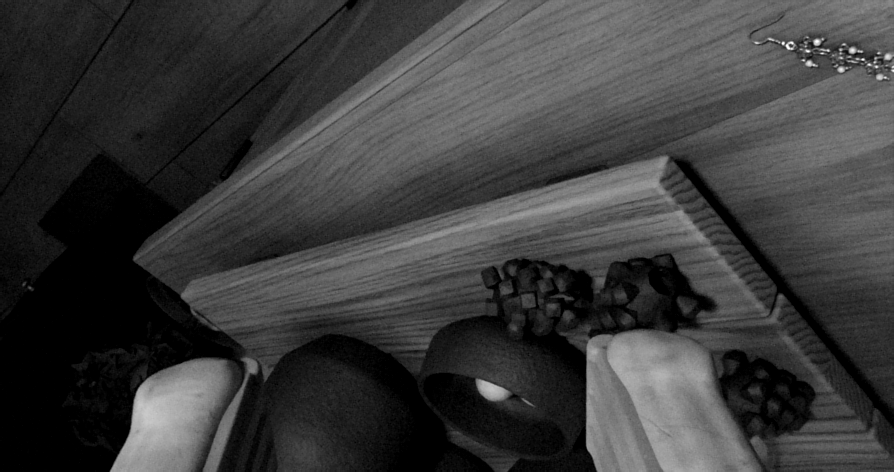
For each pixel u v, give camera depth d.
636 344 0.100
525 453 0.602
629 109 0.466
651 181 0.434
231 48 1.564
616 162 0.502
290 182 0.670
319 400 0.672
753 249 0.510
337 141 0.602
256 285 0.724
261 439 0.102
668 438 0.086
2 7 1.779
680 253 0.463
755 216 0.489
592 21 0.432
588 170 0.510
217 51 1.588
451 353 0.552
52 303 2.043
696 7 0.401
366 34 0.866
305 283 0.682
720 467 0.082
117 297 2.125
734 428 0.089
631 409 0.092
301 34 1.454
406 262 0.591
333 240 0.712
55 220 2.539
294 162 0.646
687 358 0.098
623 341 0.102
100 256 2.126
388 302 0.648
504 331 0.548
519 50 0.467
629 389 0.095
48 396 1.992
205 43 1.585
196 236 0.816
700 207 0.450
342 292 0.667
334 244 0.650
